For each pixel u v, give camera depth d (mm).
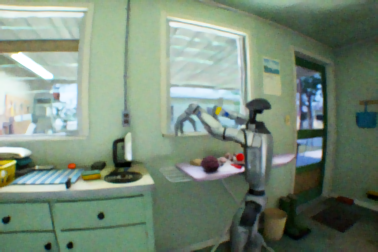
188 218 1392
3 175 678
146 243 841
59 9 1018
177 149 1339
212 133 855
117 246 791
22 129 2518
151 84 1256
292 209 1629
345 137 2040
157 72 1268
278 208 1761
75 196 699
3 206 607
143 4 1208
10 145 944
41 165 1021
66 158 1078
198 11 1362
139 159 1245
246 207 871
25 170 860
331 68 2080
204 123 876
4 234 605
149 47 1240
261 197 880
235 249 874
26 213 644
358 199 1820
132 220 815
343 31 1591
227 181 1505
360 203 1784
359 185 1825
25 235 639
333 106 2103
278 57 1682
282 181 1756
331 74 2091
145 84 1242
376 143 1660
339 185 2091
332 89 2099
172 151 1327
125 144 1120
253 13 1523
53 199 706
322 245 1252
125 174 904
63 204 705
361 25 1428
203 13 1378
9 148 861
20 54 1673
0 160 763
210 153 1437
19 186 669
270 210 1619
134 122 1225
